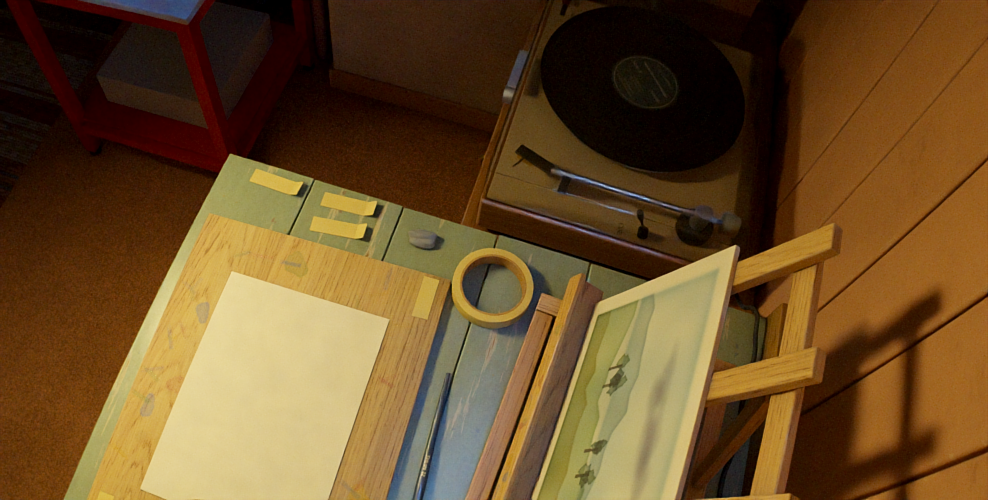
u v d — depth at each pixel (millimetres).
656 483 576
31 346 1572
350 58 1876
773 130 1211
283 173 941
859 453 629
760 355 900
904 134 721
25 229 1699
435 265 907
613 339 761
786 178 1076
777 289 983
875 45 846
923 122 676
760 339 910
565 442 735
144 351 816
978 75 583
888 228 702
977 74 585
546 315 875
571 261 930
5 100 1857
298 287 864
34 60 1928
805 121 1053
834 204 865
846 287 775
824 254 555
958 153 594
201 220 898
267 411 794
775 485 488
